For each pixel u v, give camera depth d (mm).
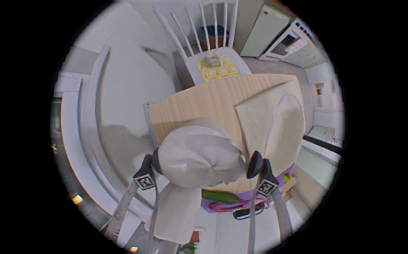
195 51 750
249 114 130
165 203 58
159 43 417
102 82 62
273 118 103
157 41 372
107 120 92
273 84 106
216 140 65
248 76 120
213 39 415
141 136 210
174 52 794
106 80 74
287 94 82
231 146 63
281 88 87
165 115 166
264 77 110
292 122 90
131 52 140
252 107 125
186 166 76
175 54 799
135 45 145
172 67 720
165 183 221
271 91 95
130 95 184
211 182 75
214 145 69
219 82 135
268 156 115
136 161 154
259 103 115
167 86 510
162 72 458
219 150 70
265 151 116
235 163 69
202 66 379
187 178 75
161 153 65
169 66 627
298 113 76
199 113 152
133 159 147
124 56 112
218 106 144
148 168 61
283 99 90
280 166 108
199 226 158
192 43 704
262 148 119
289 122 95
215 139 63
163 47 516
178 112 159
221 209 201
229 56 333
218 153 70
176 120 163
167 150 63
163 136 175
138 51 183
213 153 70
